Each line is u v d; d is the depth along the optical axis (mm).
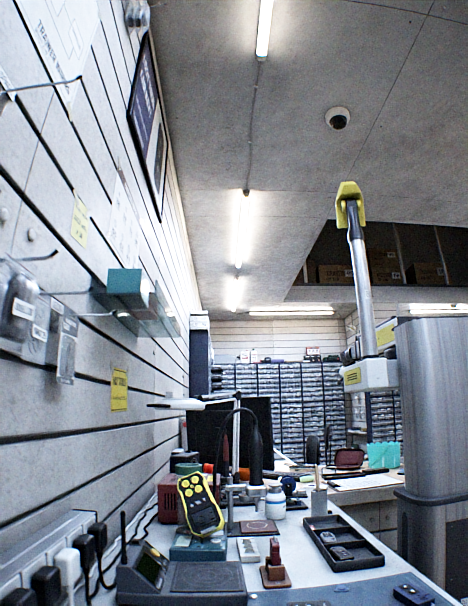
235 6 1020
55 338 516
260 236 2748
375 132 1621
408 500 852
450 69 1202
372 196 2184
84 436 613
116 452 803
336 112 1475
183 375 2356
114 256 868
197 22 1078
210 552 610
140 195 1096
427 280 4863
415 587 428
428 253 5719
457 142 1627
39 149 443
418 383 915
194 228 2607
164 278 1606
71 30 488
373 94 1387
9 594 252
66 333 495
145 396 1162
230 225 2575
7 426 370
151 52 1075
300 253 3056
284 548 682
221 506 881
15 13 330
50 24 417
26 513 401
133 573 451
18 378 404
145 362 1228
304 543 703
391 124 1557
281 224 2566
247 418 1459
